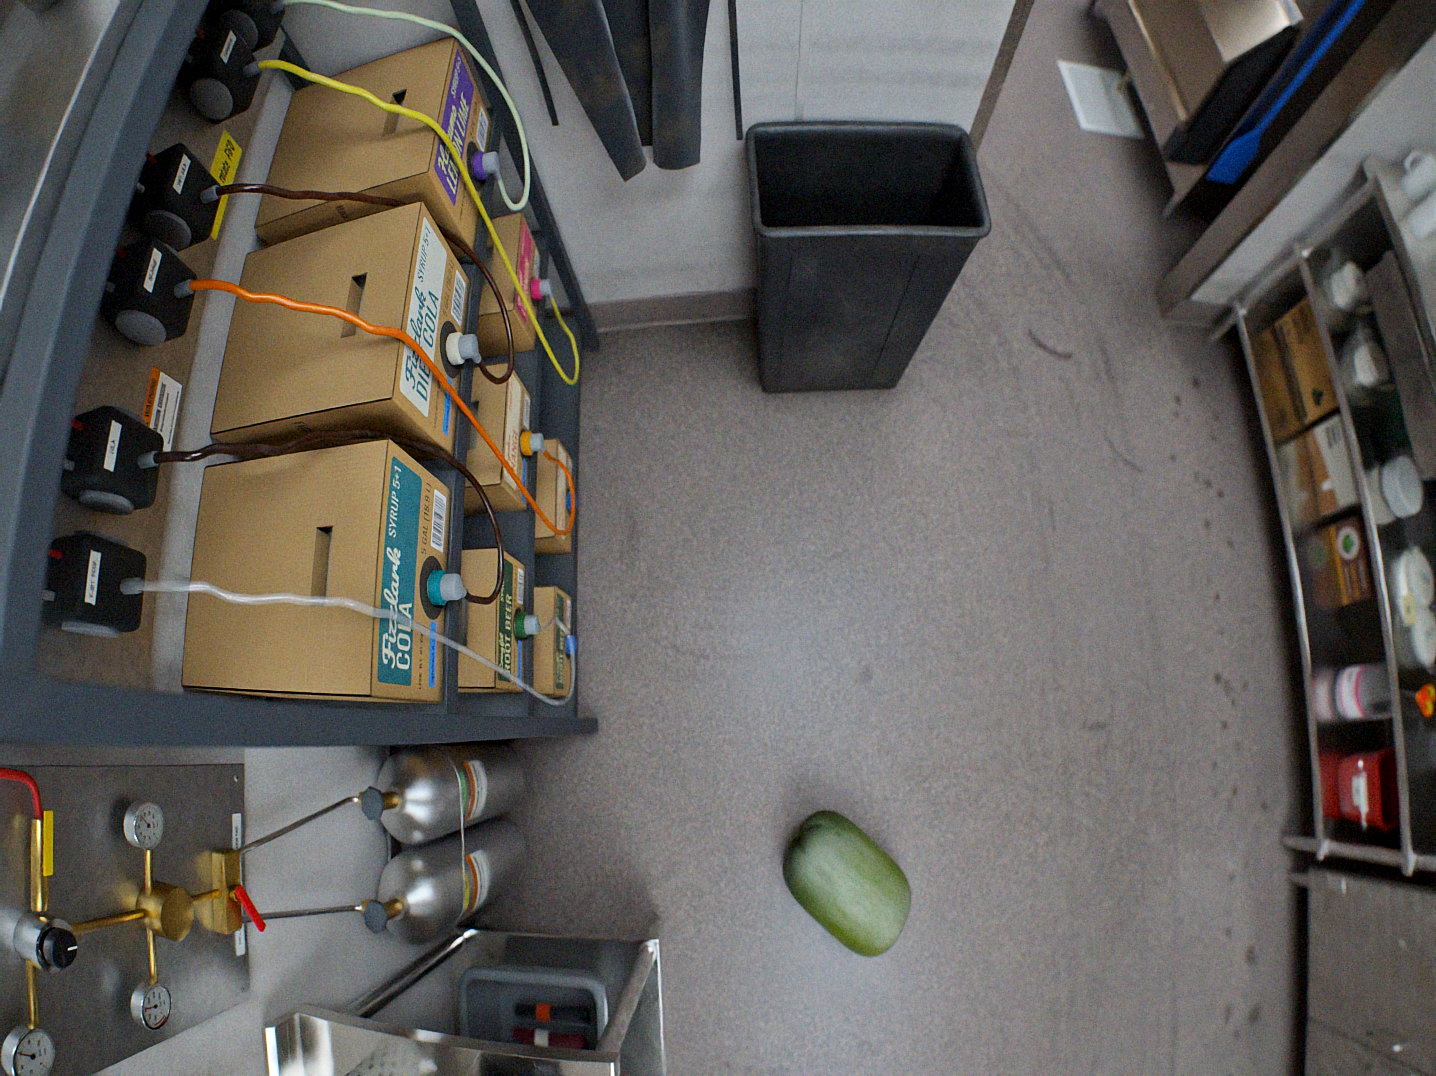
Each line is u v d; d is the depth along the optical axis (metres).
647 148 1.352
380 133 0.881
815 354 1.714
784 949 1.640
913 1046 1.558
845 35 1.082
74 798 0.508
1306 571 1.526
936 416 1.914
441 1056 0.839
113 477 0.511
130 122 0.295
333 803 1.115
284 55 0.873
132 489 0.540
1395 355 1.084
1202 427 1.862
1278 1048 1.421
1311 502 1.567
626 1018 1.071
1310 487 1.577
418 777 1.205
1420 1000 0.918
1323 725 1.429
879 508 1.867
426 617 0.862
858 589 1.825
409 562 0.817
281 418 0.787
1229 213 1.505
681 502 1.902
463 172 0.950
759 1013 1.606
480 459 1.211
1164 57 1.603
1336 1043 1.168
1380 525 1.206
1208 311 1.859
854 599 1.820
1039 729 1.713
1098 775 1.672
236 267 0.864
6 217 0.259
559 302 1.889
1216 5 1.328
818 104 1.248
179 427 0.752
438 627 0.900
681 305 1.942
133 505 0.556
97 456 0.491
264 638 0.723
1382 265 1.085
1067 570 1.798
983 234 1.187
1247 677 1.686
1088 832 1.642
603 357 2.011
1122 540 1.805
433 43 0.918
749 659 1.803
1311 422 1.591
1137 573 1.781
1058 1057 1.512
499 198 1.446
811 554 1.852
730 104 1.247
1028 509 1.842
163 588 0.717
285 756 0.980
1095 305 1.969
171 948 0.622
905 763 1.722
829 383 1.890
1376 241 1.349
